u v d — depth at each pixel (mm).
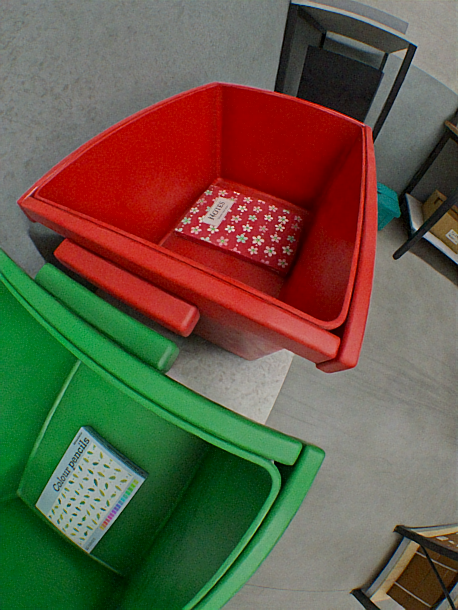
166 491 218
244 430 78
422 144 895
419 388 863
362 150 191
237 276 354
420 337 986
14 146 112
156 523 194
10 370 166
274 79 525
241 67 345
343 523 591
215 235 369
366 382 882
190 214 388
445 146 783
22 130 110
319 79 537
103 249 115
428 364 918
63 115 139
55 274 119
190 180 368
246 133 341
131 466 218
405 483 647
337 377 891
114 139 185
